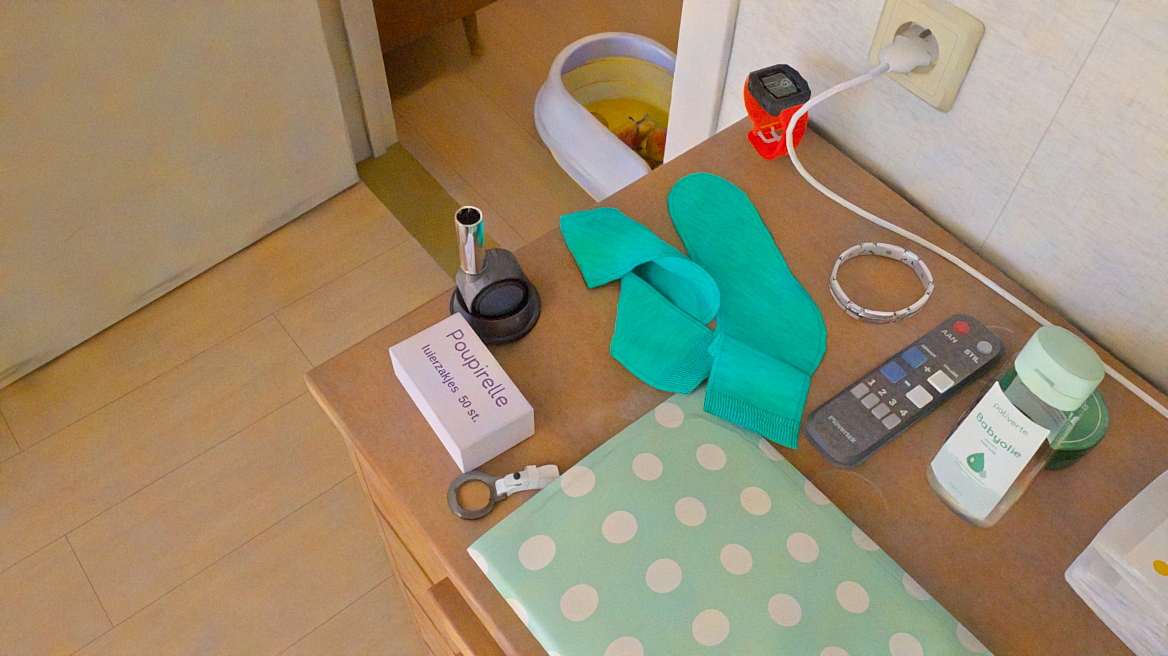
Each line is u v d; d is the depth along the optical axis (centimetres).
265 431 165.8
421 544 69.8
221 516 156.5
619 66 212.5
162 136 159.2
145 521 155.8
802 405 65.0
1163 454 64.0
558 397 65.8
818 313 70.1
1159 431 65.0
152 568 151.2
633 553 57.6
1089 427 61.5
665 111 214.1
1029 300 71.4
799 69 81.4
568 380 66.6
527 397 65.7
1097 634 56.9
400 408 65.0
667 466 61.1
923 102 72.6
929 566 59.1
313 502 158.3
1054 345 48.8
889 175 79.4
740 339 68.3
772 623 55.3
